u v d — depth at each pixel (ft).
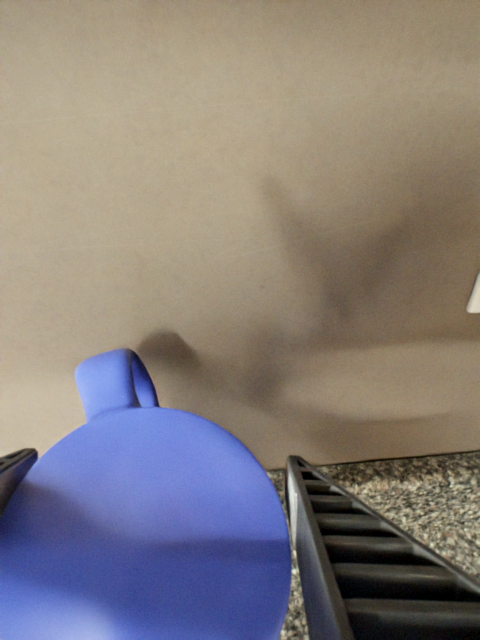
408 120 0.566
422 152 0.593
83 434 0.444
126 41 0.487
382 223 0.652
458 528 1.093
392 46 0.514
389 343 0.801
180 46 0.495
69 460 0.434
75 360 0.757
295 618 0.947
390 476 0.979
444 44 0.518
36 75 0.499
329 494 0.409
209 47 0.498
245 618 0.385
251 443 0.941
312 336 0.774
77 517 0.414
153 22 0.479
